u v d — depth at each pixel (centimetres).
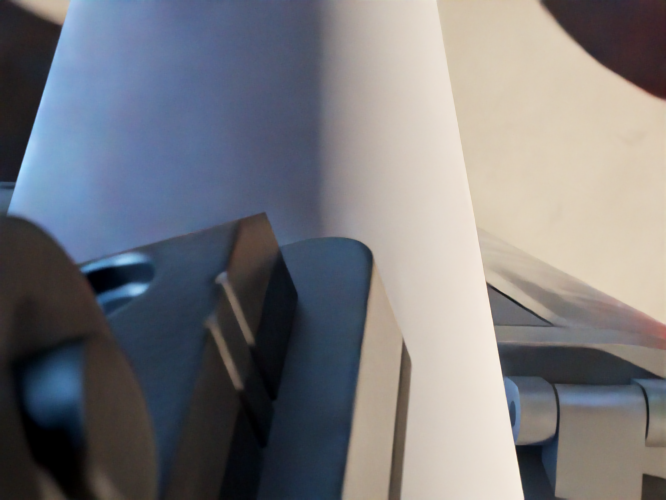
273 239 9.5
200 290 8.4
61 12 49.2
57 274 5.1
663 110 52.1
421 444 11.2
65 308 5.0
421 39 18.0
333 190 13.6
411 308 12.7
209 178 13.4
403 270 13.1
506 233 51.8
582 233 52.2
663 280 52.7
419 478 10.9
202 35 15.8
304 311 9.5
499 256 35.5
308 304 9.5
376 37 16.8
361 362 8.8
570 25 51.4
